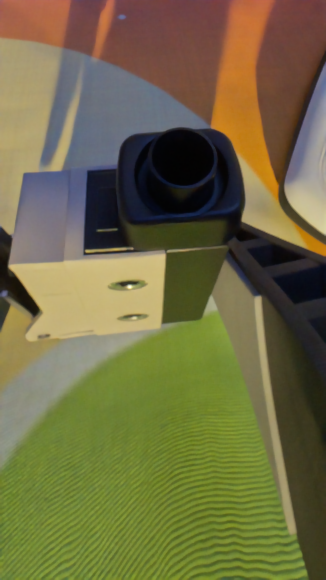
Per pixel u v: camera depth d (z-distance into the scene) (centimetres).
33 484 8.3
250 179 13.1
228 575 8.0
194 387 8.9
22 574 8.0
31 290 6.9
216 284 8.2
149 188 6.2
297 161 12.0
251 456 8.5
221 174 6.5
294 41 18.7
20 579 8.0
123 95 15.5
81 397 8.7
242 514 8.2
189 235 5.9
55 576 7.9
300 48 18.3
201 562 8.0
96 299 7.4
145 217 5.6
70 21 18.9
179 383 8.9
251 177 13.1
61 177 7.2
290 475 5.5
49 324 8.5
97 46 17.6
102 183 7.1
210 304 10.1
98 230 6.4
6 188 12.3
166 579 7.9
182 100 15.5
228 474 8.4
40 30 18.2
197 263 6.7
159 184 5.6
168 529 8.1
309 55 18.0
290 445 5.3
